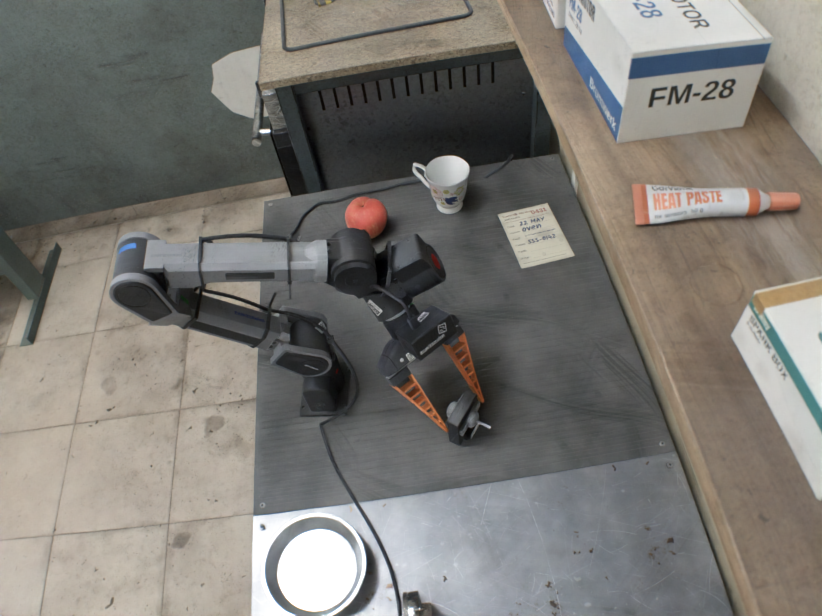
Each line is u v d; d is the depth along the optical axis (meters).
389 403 1.009
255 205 2.650
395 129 1.340
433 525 0.882
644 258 0.449
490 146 1.405
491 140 1.391
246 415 2.038
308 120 1.297
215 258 0.756
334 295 1.158
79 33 1.988
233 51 2.123
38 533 1.862
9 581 1.774
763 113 0.530
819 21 0.456
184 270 0.745
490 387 1.004
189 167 2.507
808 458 0.333
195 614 1.668
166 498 1.891
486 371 1.023
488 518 0.878
